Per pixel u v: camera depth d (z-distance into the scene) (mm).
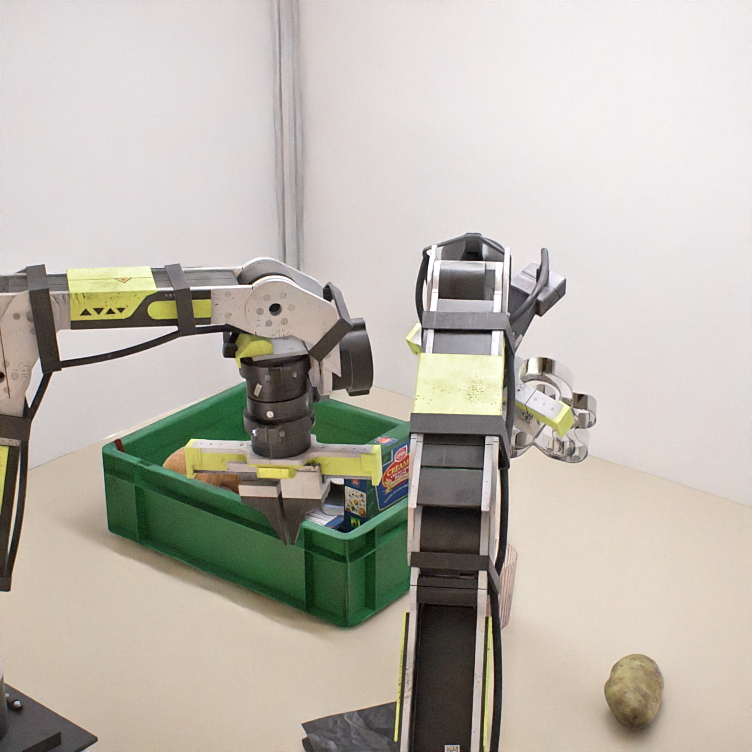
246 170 2271
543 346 2118
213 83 2175
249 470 1411
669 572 1813
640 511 1961
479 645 1144
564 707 1555
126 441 1884
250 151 2267
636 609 1734
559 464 2093
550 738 1506
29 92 1930
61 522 1938
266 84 2259
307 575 1701
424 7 2080
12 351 1289
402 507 1713
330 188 2297
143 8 2041
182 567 1829
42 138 1963
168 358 2239
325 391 1381
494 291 1404
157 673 1616
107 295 1289
